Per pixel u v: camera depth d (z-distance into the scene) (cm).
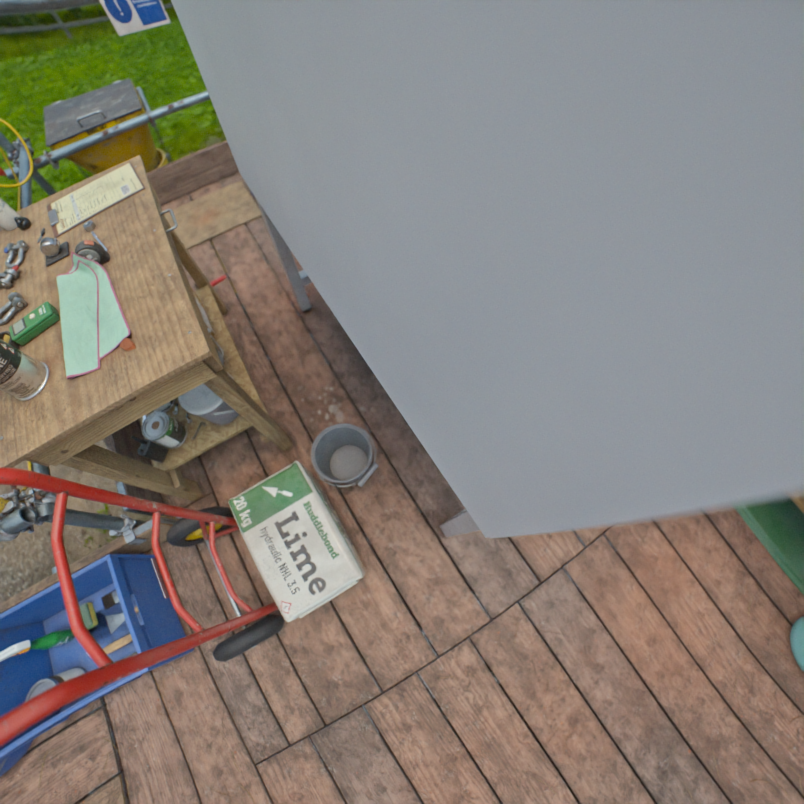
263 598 120.8
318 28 22.5
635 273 13.1
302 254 79.4
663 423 15.5
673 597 118.4
